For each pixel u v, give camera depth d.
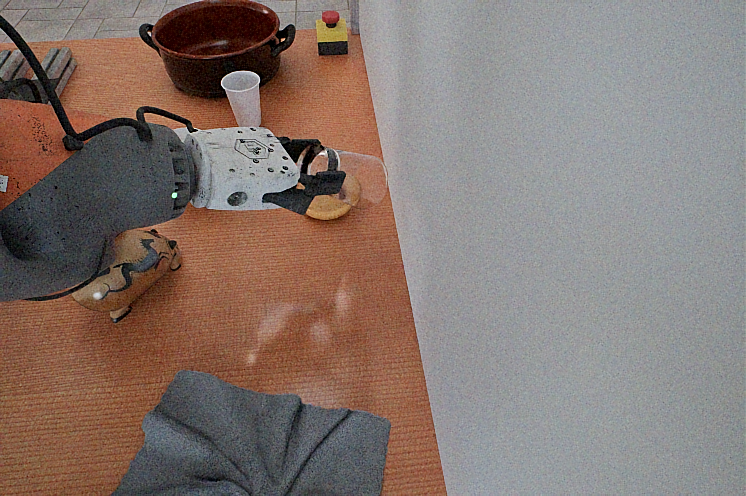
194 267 0.739
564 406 0.228
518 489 0.302
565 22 0.200
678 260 0.144
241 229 0.790
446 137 0.414
